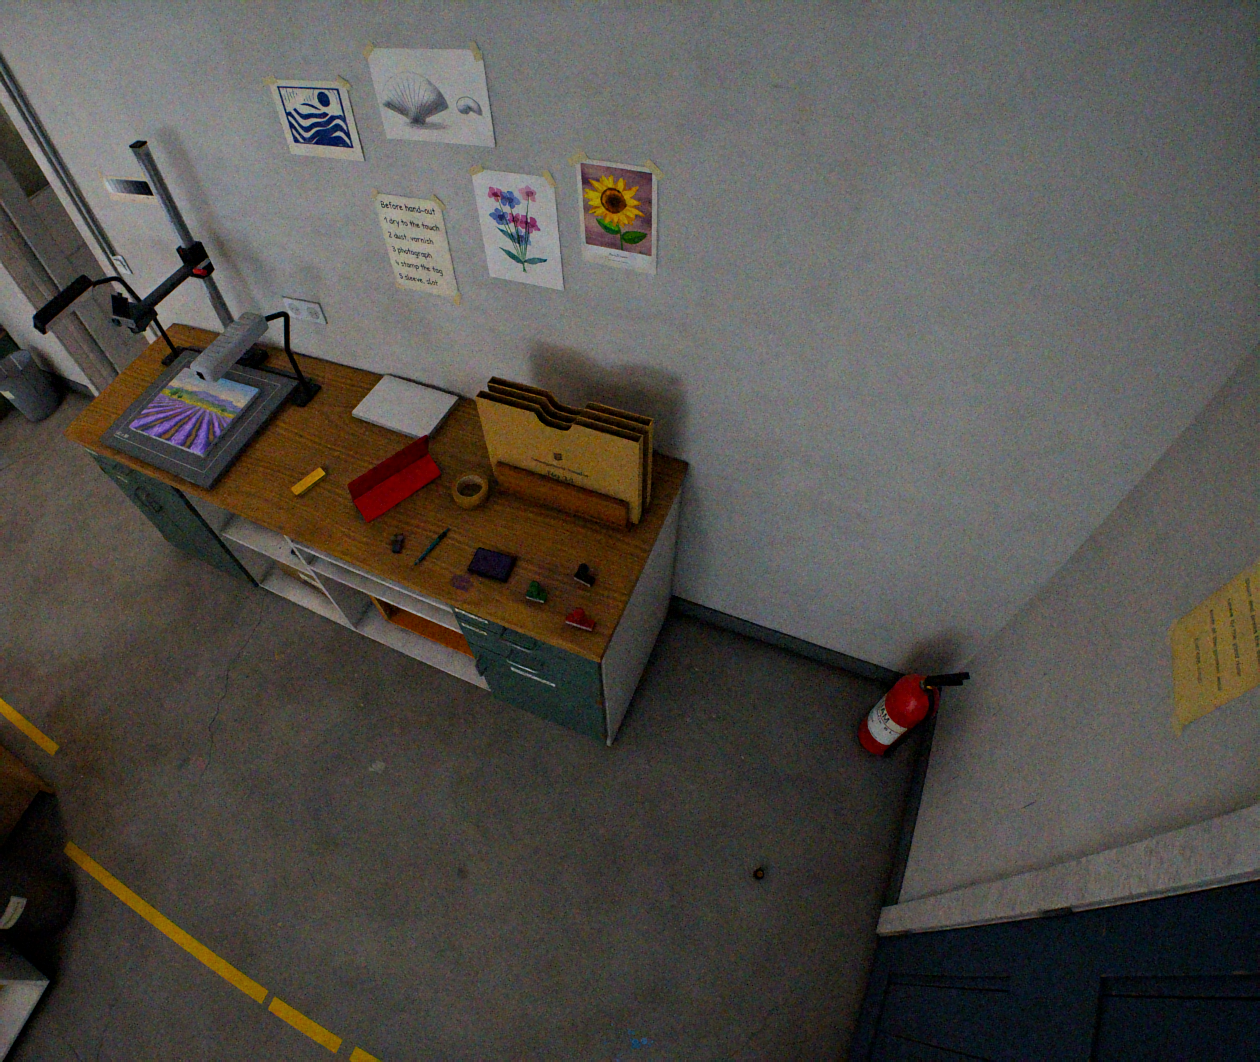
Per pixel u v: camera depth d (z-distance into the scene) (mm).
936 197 1048
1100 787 1091
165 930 1958
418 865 2111
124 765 2288
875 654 2317
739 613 2471
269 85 1364
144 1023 1784
